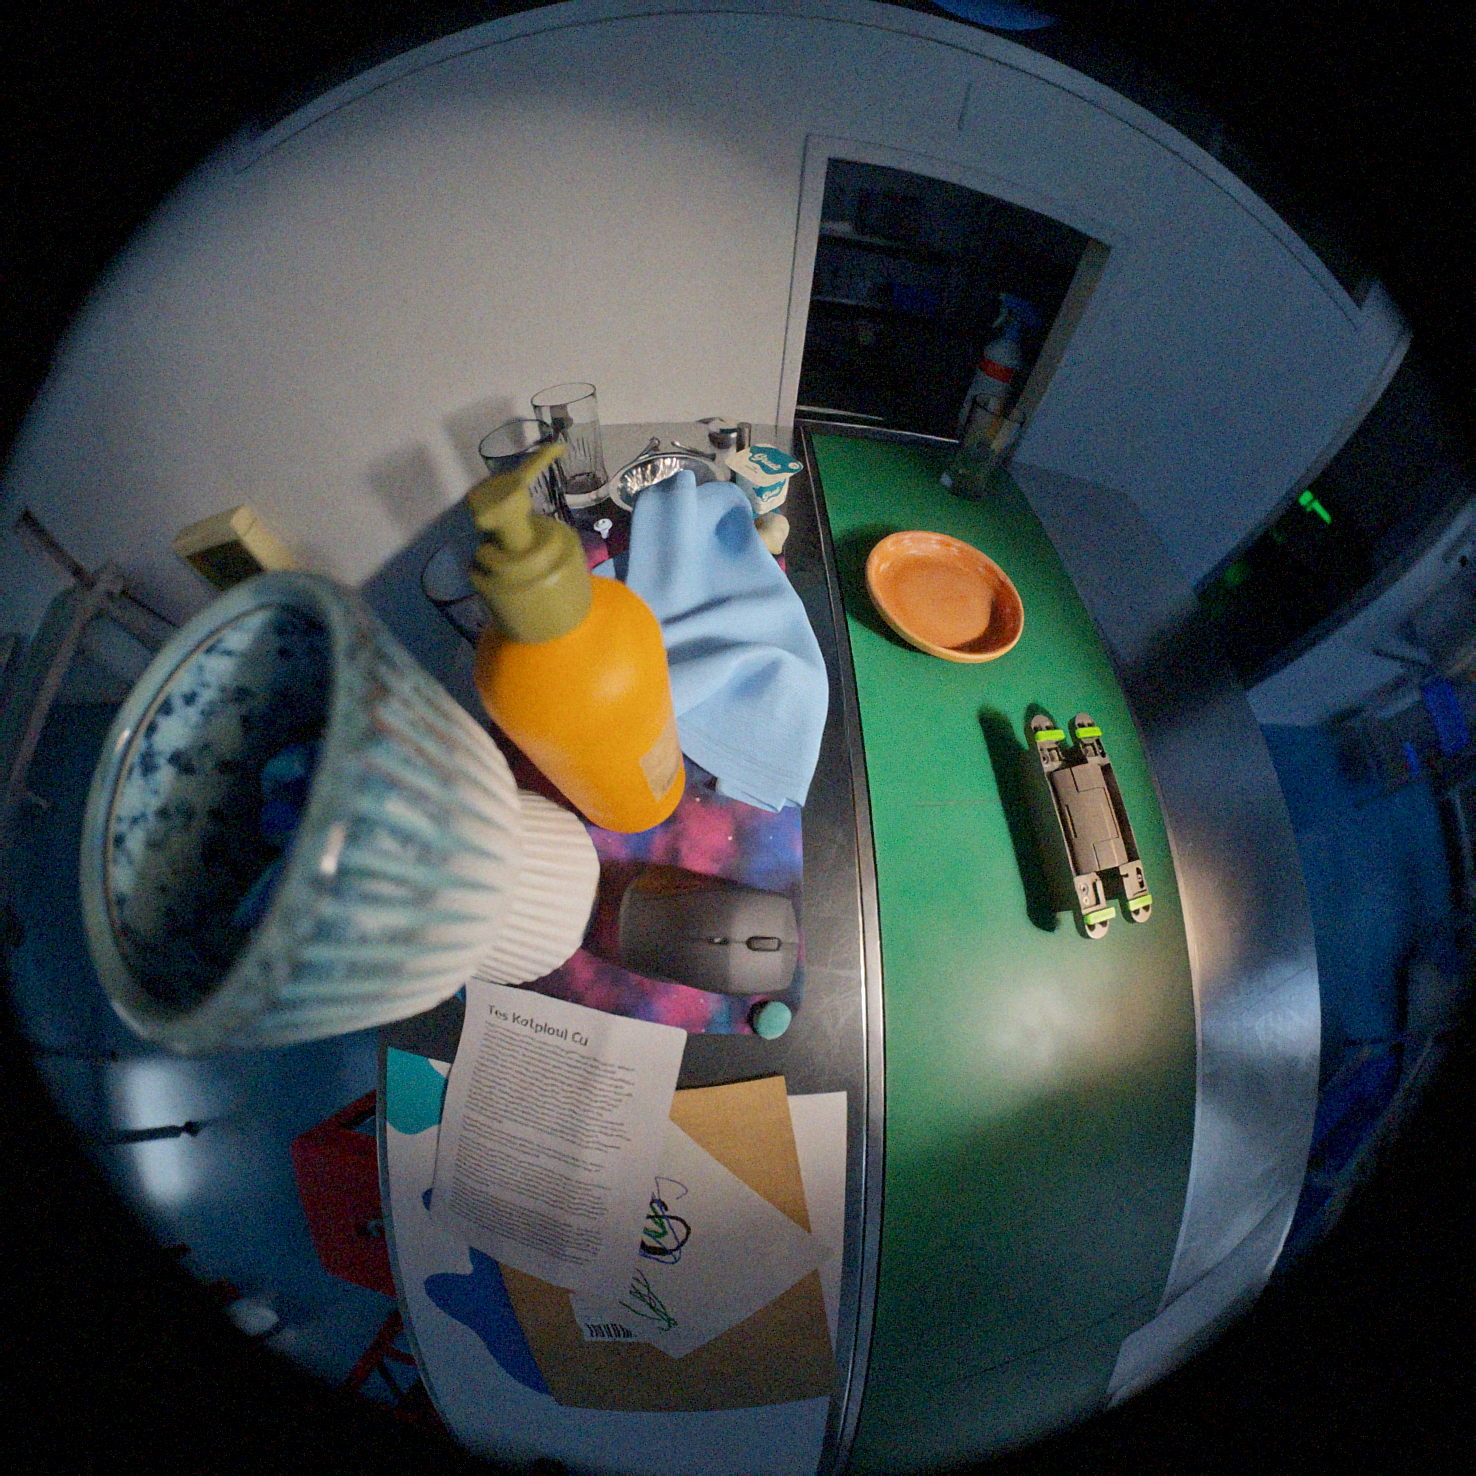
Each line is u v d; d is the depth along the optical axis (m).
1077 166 0.175
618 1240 0.169
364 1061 0.737
